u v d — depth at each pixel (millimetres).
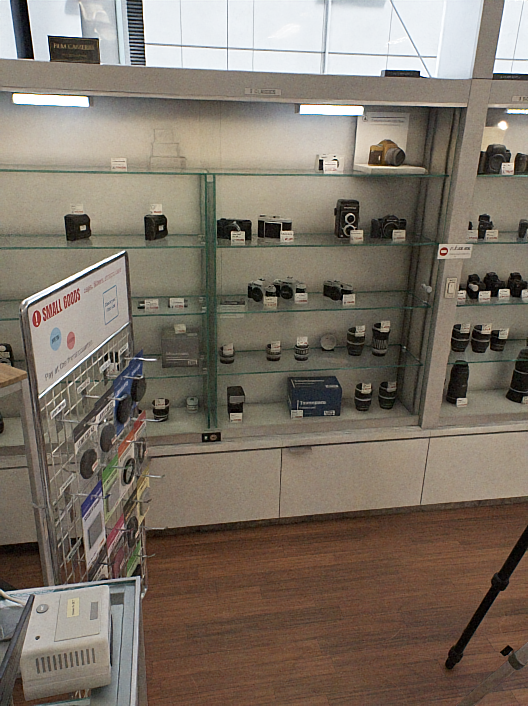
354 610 2144
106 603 844
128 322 1267
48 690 795
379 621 2100
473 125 2053
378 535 2535
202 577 2277
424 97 1990
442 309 2298
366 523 2608
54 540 1006
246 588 2229
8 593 975
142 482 1359
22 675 778
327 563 2366
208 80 1853
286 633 2040
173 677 1873
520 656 1524
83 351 1062
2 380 1544
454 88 1997
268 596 2195
